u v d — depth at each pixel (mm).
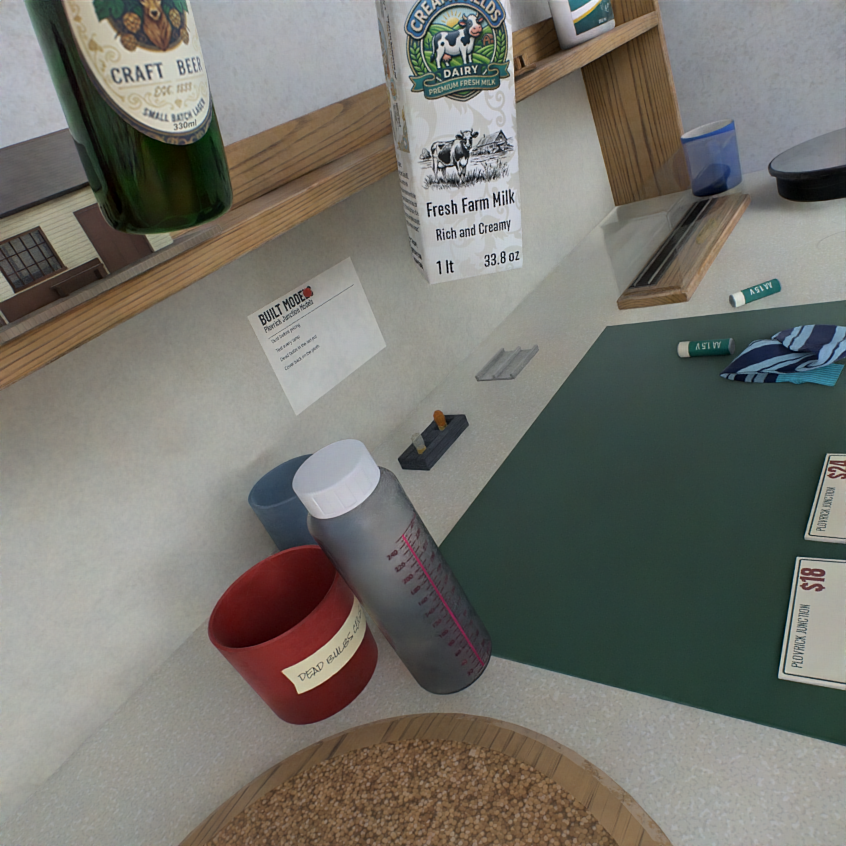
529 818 282
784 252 770
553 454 579
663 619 385
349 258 698
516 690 384
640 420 574
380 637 465
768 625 356
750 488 451
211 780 411
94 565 493
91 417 493
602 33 969
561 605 424
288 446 634
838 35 976
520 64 796
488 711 379
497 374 763
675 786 306
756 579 385
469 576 481
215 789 404
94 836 407
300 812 326
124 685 509
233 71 623
